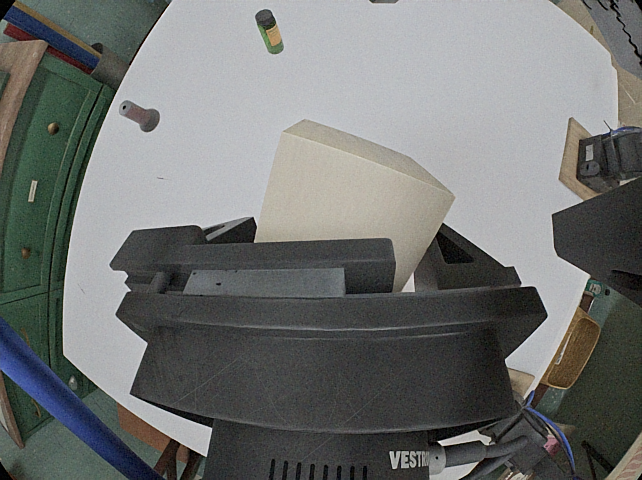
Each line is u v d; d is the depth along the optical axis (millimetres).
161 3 969
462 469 470
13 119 308
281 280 60
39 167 460
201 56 428
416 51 410
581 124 396
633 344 652
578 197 411
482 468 60
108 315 480
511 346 53
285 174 82
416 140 424
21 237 461
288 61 423
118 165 453
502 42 395
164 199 453
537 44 387
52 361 657
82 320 488
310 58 421
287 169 81
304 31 416
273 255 62
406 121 422
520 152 414
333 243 63
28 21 326
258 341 50
